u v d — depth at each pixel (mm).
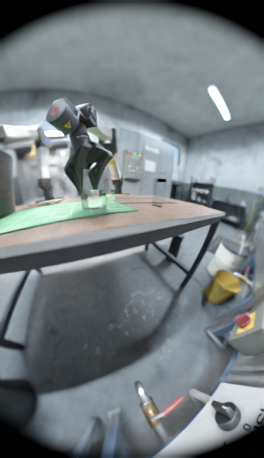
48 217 167
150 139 1614
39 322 361
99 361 264
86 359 261
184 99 1296
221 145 2237
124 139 1422
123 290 732
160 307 593
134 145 1558
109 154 198
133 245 182
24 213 211
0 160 117
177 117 2121
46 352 227
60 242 106
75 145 162
